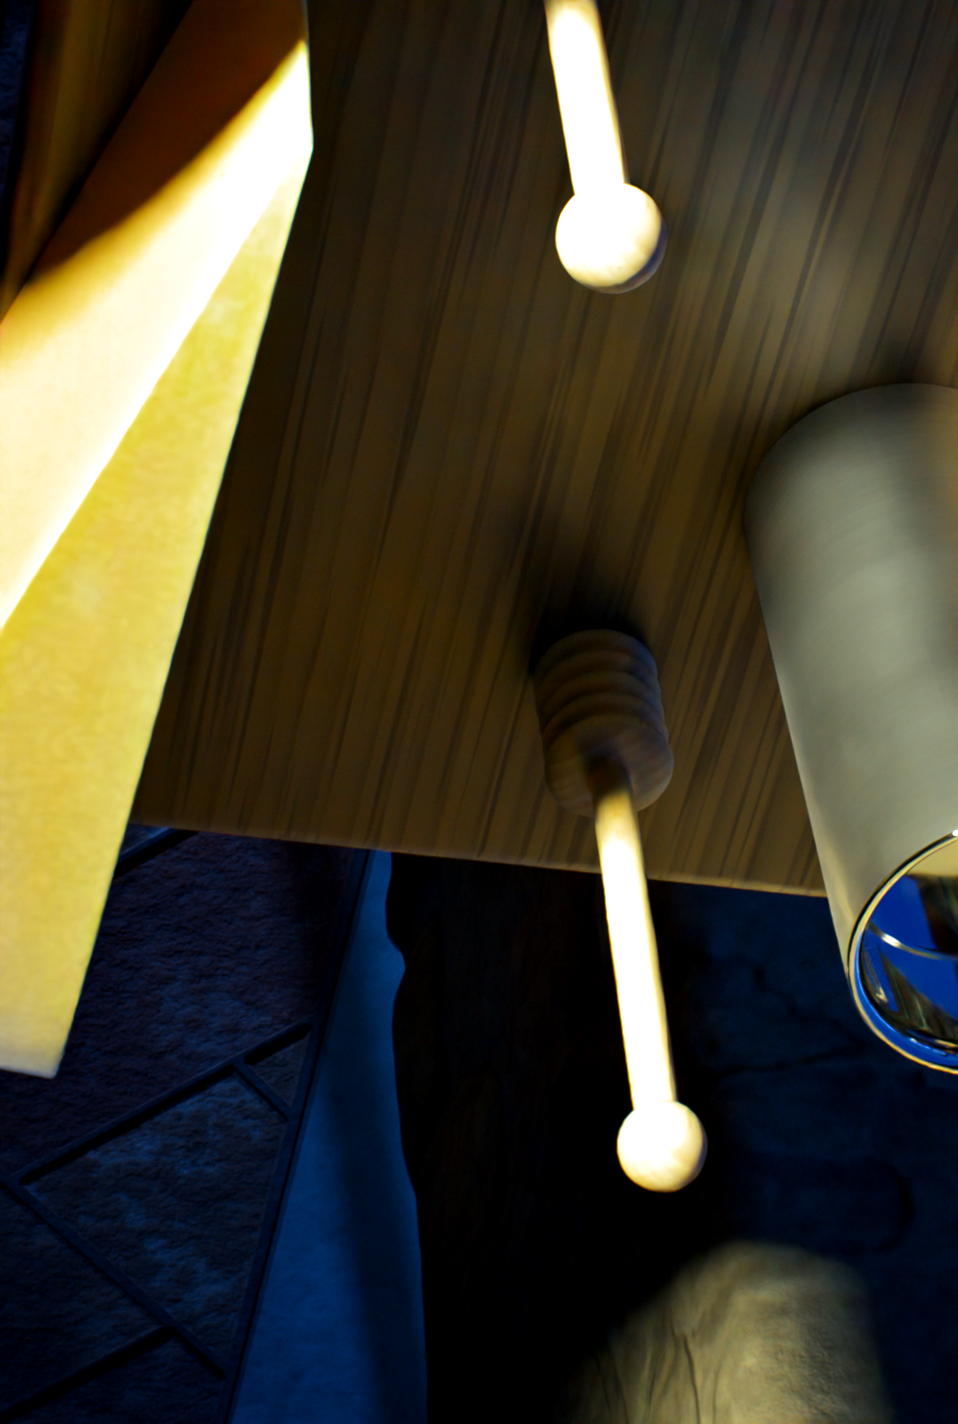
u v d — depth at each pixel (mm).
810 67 471
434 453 503
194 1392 1765
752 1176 906
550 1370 1062
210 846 1539
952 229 490
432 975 1375
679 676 534
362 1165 1677
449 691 531
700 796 550
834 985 973
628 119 472
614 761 509
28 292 472
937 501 479
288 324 486
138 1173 1663
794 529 490
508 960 1198
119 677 415
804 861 562
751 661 534
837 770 449
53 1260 1693
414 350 492
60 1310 1716
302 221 476
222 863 1546
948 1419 850
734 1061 945
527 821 549
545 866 557
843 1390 848
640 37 465
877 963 451
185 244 402
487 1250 1187
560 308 490
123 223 436
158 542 403
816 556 481
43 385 440
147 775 534
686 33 465
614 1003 1054
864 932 432
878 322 498
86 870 434
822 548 481
